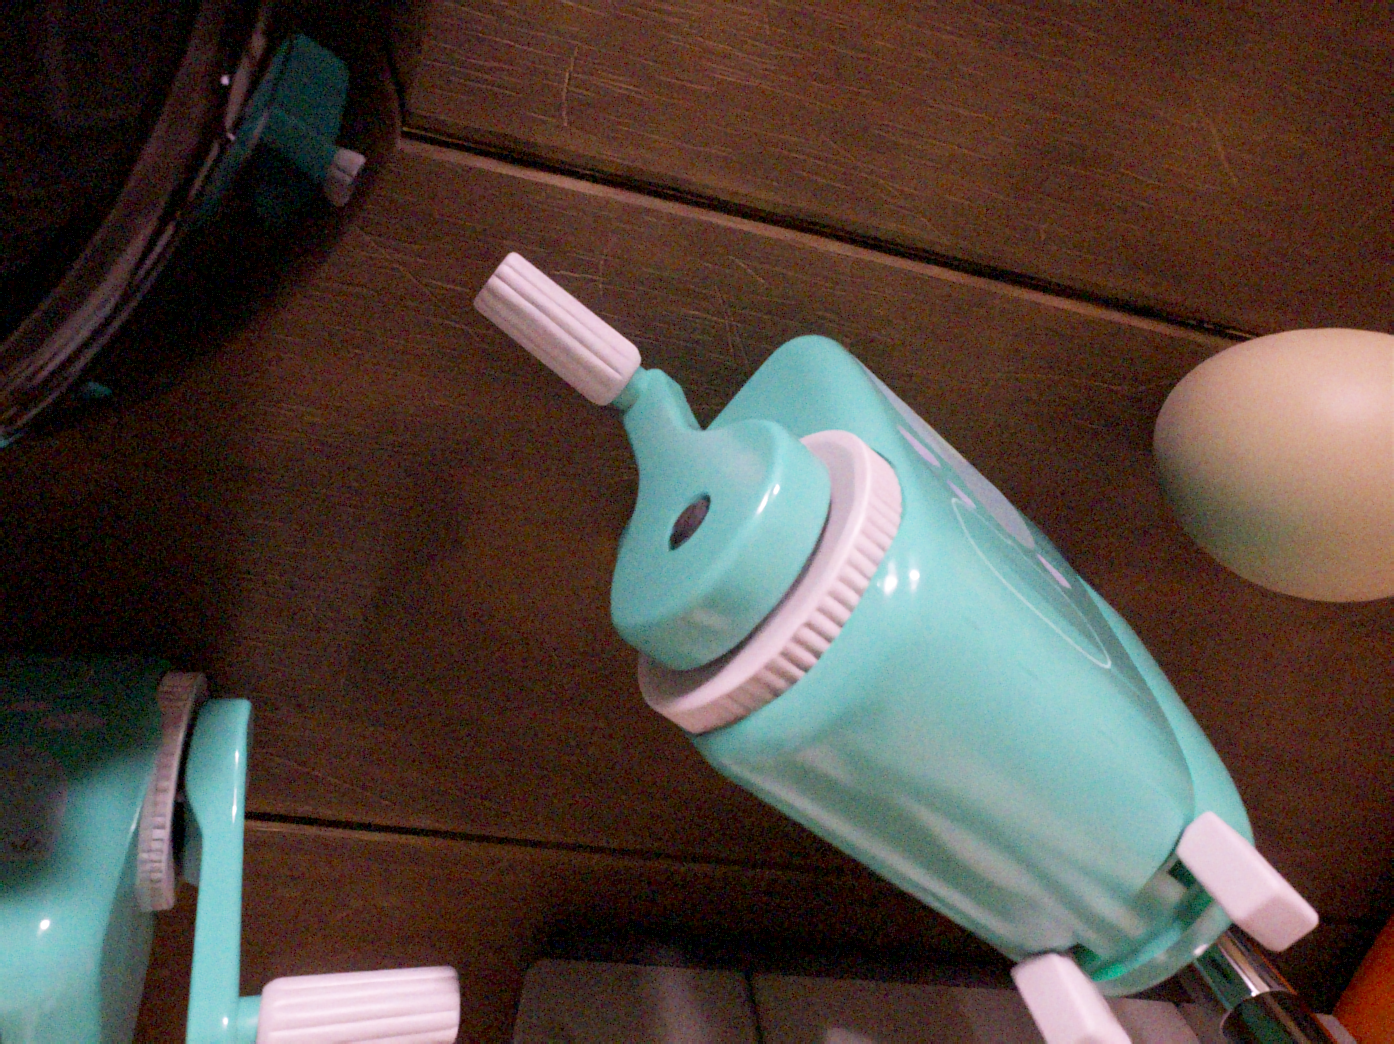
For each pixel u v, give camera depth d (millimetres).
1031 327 161
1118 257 157
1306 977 250
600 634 178
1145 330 164
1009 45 141
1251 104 149
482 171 140
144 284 63
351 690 177
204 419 152
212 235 80
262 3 56
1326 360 128
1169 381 169
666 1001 189
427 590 170
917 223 151
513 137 139
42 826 108
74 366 65
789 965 207
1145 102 147
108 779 119
